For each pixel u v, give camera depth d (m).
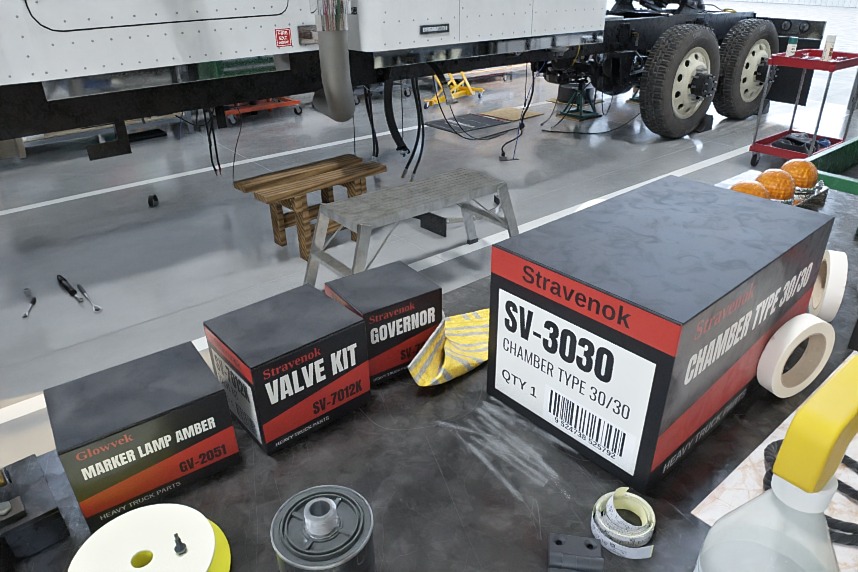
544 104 7.302
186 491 0.642
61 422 0.586
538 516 0.608
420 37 3.103
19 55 2.310
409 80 8.457
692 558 0.559
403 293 0.796
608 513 0.590
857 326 0.845
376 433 0.723
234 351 0.661
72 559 0.564
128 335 2.727
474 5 3.246
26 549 0.561
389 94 3.963
